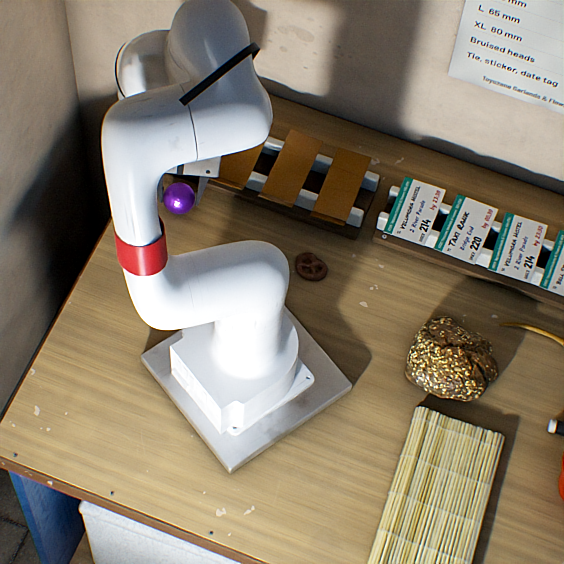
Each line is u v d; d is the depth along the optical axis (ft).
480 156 6.214
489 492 5.450
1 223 6.670
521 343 5.816
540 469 5.537
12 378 7.689
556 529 5.415
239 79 4.465
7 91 6.160
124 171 4.446
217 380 5.337
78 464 5.464
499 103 5.855
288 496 5.435
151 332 5.768
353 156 6.084
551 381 5.734
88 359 5.693
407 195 5.992
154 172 4.483
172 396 5.568
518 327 5.853
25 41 6.156
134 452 5.499
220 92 4.446
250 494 5.433
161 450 5.508
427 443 5.536
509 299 5.919
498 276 5.928
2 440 5.501
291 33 5.997
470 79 5.770
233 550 5.322
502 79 5.693
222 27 4.485
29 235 7.120
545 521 5.429
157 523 5.379
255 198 6.072
